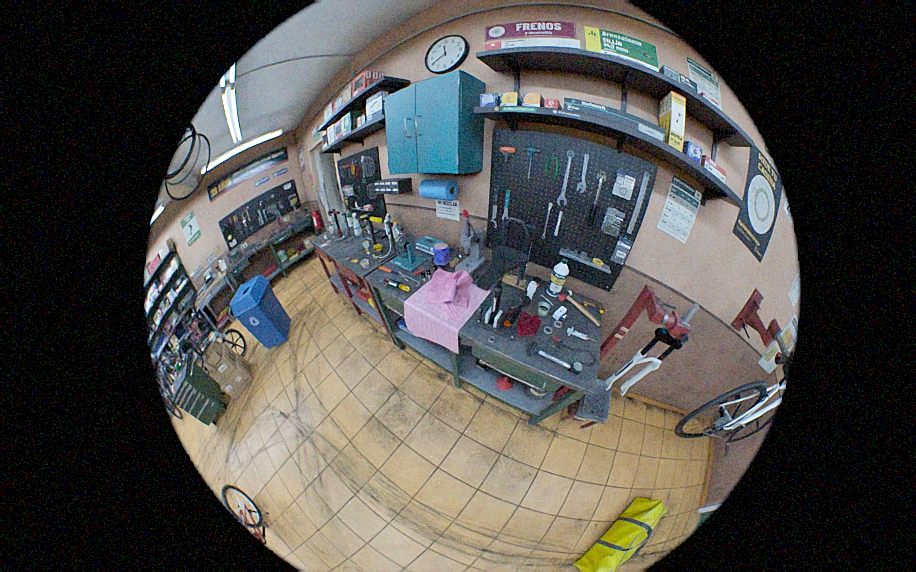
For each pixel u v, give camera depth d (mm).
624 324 727
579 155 625
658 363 550
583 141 571
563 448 1010
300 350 1525
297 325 1785
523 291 1062
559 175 739
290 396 1092
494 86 578
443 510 661
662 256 633
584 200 744
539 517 576
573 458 926
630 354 1046
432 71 578
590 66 250
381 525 461
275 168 1743
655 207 545
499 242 1164
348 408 1190
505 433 1160
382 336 1823
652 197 531
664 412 973
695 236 446
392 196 1441
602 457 866
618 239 743
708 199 286
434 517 606
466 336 826
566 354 743
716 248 363
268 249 2327
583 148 593
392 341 1715
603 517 408
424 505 678
